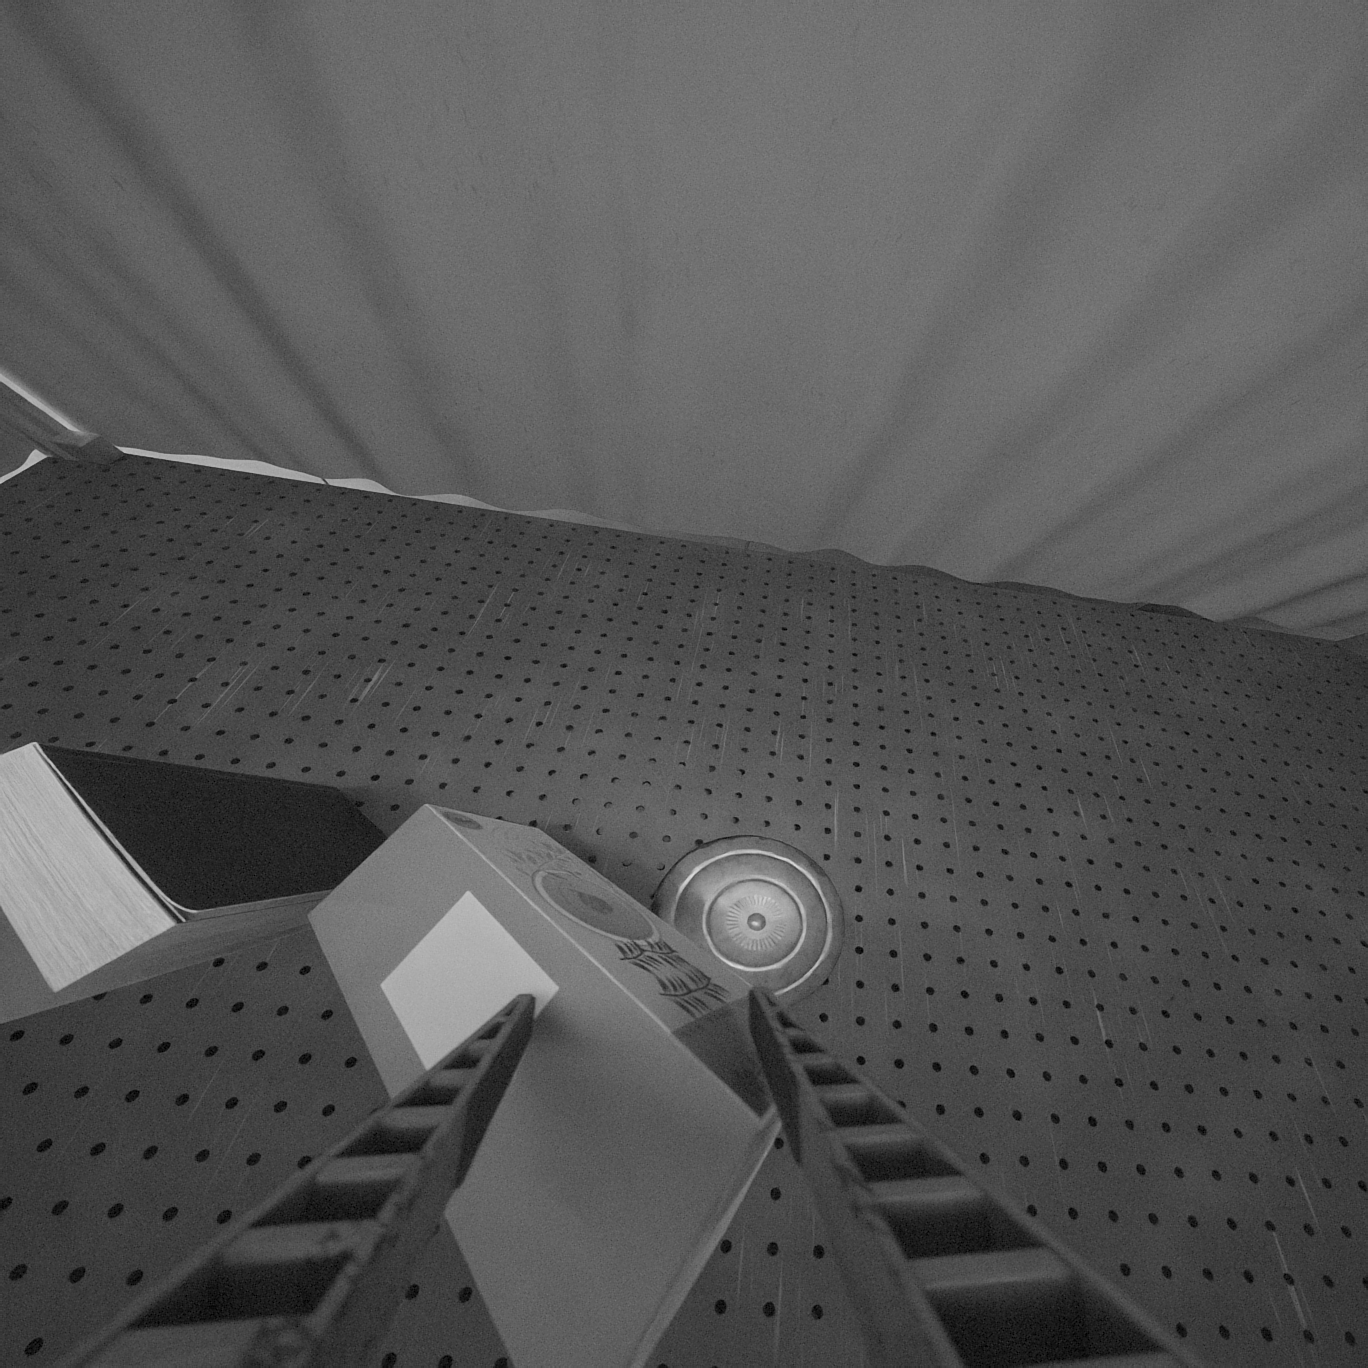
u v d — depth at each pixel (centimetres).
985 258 25.4
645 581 46.5
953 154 21.8
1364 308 25.5
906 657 45.4
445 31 20.3
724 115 21.5
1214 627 53.9
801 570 50.3
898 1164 6.9
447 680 37.8
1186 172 21.8
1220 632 53.6
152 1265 20.5
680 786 35.6
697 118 21.6
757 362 32.5
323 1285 5.2
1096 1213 25.4
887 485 43.0
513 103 22.0
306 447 44.7
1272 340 27.3
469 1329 20.7
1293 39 18.2
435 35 20.3
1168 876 36.5
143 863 14.9
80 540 40.6
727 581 47.9
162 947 14.7
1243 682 49.6
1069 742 42.4
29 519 41.3
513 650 40.1
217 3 20.1
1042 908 34.5
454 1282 21.3
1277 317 26.4
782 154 22.5
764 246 26.0
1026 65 19.0
